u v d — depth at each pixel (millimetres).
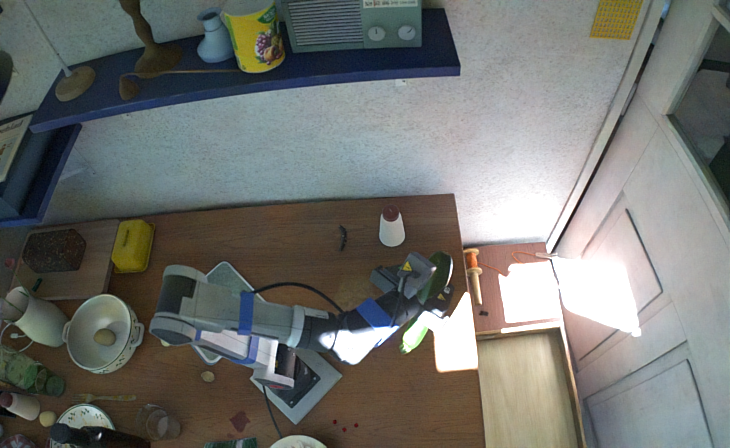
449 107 898
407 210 1107
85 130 911
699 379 719
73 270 1070
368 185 1127
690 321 735
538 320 1225
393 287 725
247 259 1077
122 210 1198
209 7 680
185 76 660
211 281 1048
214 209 1207
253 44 592
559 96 860
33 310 883
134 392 918
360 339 585
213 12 641
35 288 1056
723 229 619
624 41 724
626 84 803
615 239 1025
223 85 634
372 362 917
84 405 888
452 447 808
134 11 594
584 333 1266
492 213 1244
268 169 1065
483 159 1041
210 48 657
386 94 868
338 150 1012
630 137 877
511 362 1163
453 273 1006
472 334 926
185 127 928
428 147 1006
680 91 686
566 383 1112
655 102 758
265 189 1134
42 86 783
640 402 946
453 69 611
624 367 1018
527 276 1300
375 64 622
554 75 812
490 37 744
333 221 1110
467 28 729
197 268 1077
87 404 888
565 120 920
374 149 1011
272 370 744
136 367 951
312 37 631
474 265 1295
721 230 624
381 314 614
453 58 616
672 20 639
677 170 730
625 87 810
